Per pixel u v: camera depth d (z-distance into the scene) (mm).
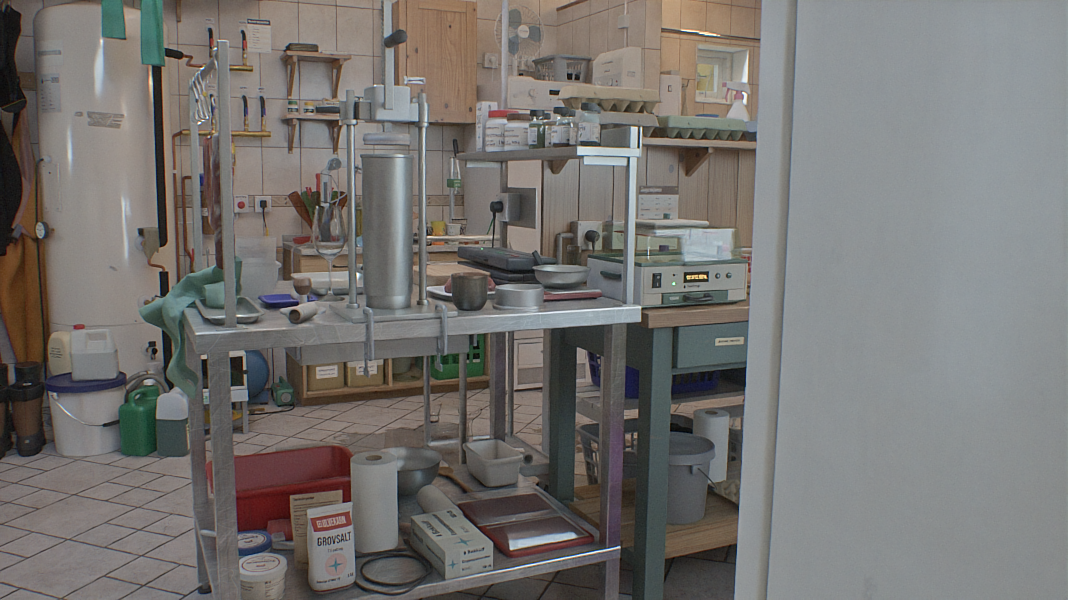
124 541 2762
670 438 2548
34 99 4136
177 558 2649
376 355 2155
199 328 1683
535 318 1941
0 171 4004
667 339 2141
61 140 3753
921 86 705
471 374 4816
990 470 664
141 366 3978
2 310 4122
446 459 3097
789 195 855
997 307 652
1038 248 619
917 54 706
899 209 733
